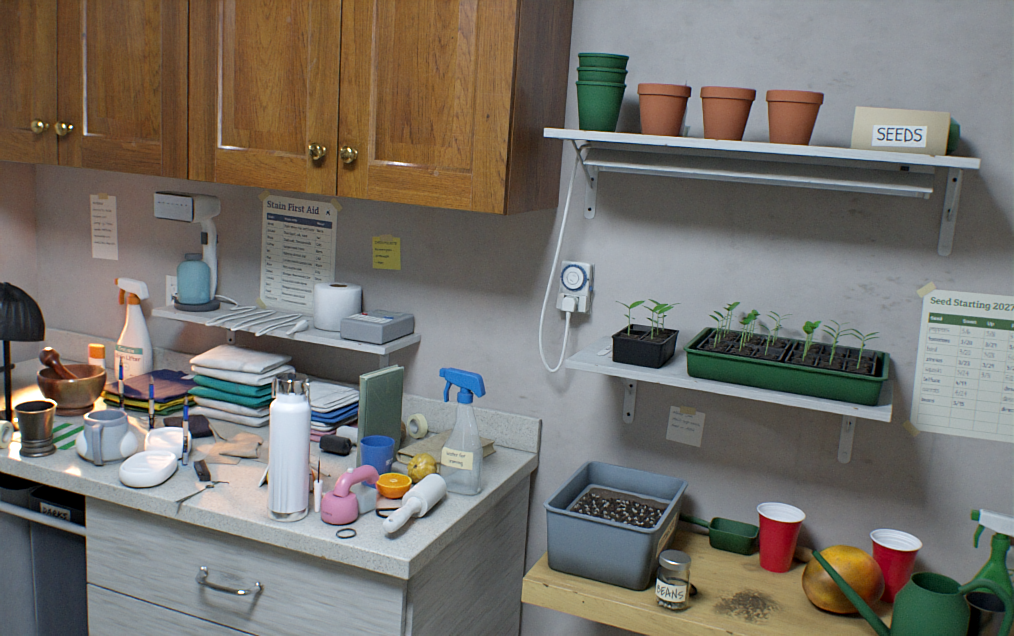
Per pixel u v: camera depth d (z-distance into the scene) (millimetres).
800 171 1756
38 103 2251
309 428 1768
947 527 1929
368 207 2325
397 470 2062
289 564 1785
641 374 1843
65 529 2056
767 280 1992
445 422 2303
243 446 2107
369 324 2176
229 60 2038
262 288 2477
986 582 1596
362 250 2349
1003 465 1872
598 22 2046
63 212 2694
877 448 1959
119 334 2682
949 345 1878
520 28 1804
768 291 1994
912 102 1840
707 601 1819
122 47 2135
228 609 1857
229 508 1816
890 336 1917
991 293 1836
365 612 1736
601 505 2025
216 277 2469
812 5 1882
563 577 1873
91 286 2695
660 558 1776
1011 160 1789
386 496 1902
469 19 1822
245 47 2014
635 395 2134
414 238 2290
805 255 1956
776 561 1952
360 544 1700
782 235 1967
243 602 1840
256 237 2461
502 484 2038
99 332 2709
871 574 1767
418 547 1703
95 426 1945
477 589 2011
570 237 2140
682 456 2117
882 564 1852
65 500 2245
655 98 1777
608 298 2128
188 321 2357
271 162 2031
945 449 1909
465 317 2269
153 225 2580
